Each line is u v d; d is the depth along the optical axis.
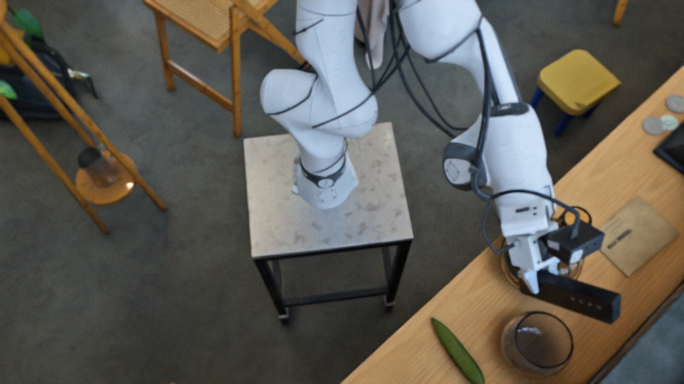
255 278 1.967
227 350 1.870
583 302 0.789
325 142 1.118
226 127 2.219
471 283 1.103
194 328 1.903
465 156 0.777
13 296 1.966
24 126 1.463
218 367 1.848
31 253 2.029
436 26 0.720
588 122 2.180
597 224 1.144
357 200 1.335
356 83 0.968
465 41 0.733
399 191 1.342
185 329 1.902
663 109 1.249
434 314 1.080
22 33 1.993
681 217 1.145
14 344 1.899
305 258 1.991
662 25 2.358
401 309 1.908
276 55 2.354
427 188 2.087
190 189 2.114
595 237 0.707
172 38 2.406
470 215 2.038
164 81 2.317
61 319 1.928
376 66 2.313
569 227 0.731
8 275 1.998
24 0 2.517
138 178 1.845
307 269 1.974
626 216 1.145
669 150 1.180
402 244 1.326
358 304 1.919
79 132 1.767
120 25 2.443
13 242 2.048
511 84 0.812
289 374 1.833
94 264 2.005
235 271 1.979
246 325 1.901
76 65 2.363
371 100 0.991
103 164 1.770
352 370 1.832
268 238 1.303
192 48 2.381
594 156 1.207
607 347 1.046
